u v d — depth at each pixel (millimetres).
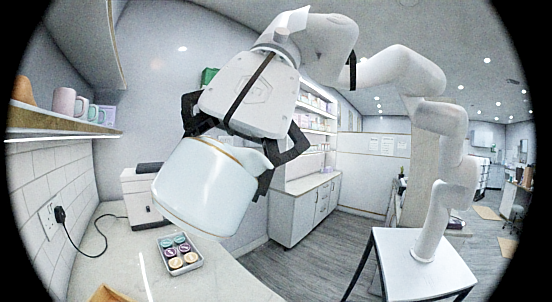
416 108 279
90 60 219
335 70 226
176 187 79
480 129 1832
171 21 711
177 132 909
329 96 2182
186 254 357
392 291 210
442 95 1742
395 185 1506
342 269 1105
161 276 257
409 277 229
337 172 2379
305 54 183
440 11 335
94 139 491
